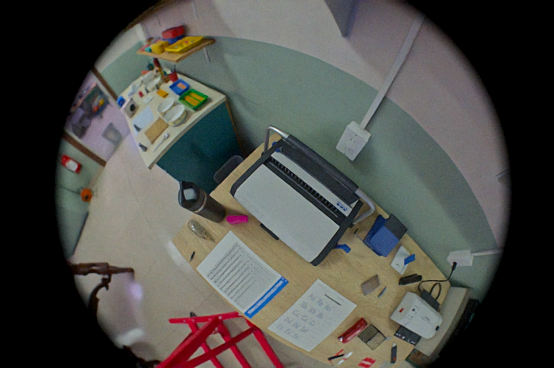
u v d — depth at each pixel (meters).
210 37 0.446
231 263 0.547
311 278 0.538
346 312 0.487
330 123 0.519
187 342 0.509
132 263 1.131
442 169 0.292
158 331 0.903
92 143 1.684
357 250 0.570
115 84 0.957
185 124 0.731
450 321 0.315
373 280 0.520
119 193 1.371
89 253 1.049
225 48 0.478
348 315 0.483
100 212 1.269
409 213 0.525
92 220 1.216
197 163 1.018
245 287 0.520
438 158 0.285
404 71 0.207
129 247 1.183
